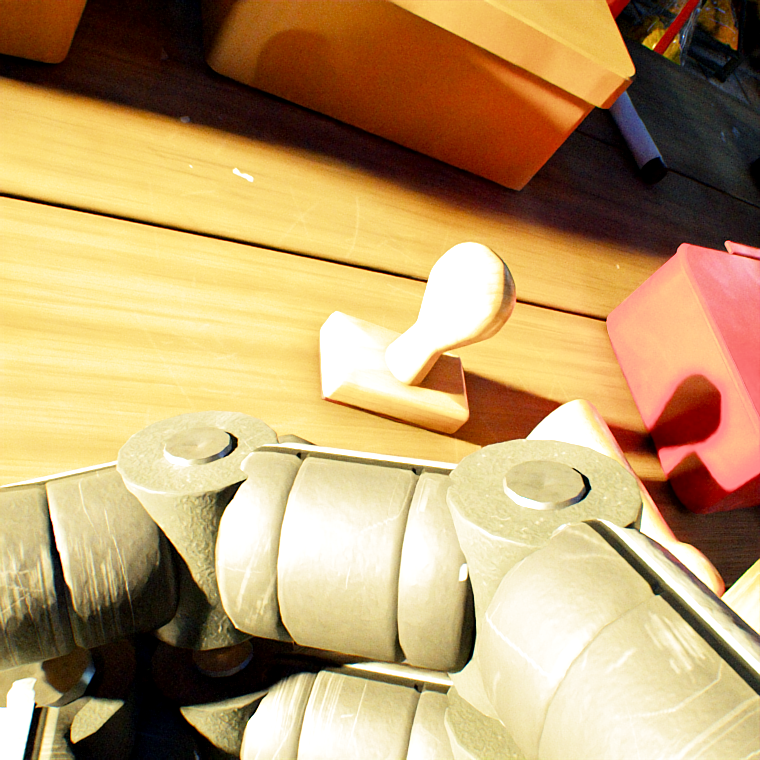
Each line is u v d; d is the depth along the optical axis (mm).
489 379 401
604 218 537
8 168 304
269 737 89
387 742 87
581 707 60
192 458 84
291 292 356
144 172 340
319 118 420
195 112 373
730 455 413
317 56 389
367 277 386
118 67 359
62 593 78
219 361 319
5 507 78
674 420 437
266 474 82
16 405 266
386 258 399
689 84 744
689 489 431
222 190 360
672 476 438
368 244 397
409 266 406
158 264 323
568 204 519
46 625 78
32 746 79
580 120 450
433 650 78
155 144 351
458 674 81
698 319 426
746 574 305
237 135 381
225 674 94
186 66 383
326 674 93
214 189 358
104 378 288
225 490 81
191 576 83
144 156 344
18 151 310
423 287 405
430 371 355
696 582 68
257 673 94
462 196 458
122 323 302
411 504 79
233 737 91
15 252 290
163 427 91
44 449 265
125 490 82
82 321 293
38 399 271
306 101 409
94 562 79
